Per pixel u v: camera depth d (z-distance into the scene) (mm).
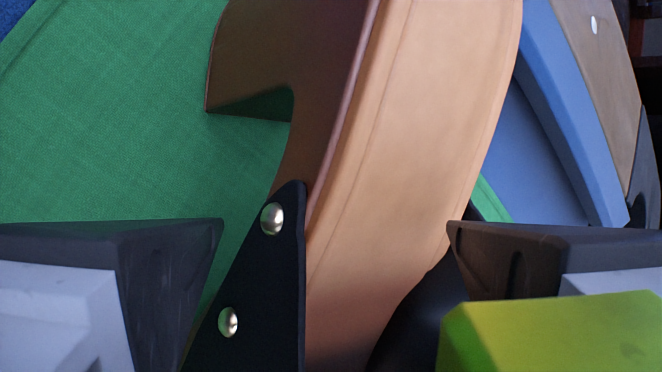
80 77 120
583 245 52
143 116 135
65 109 118
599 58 300
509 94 287
